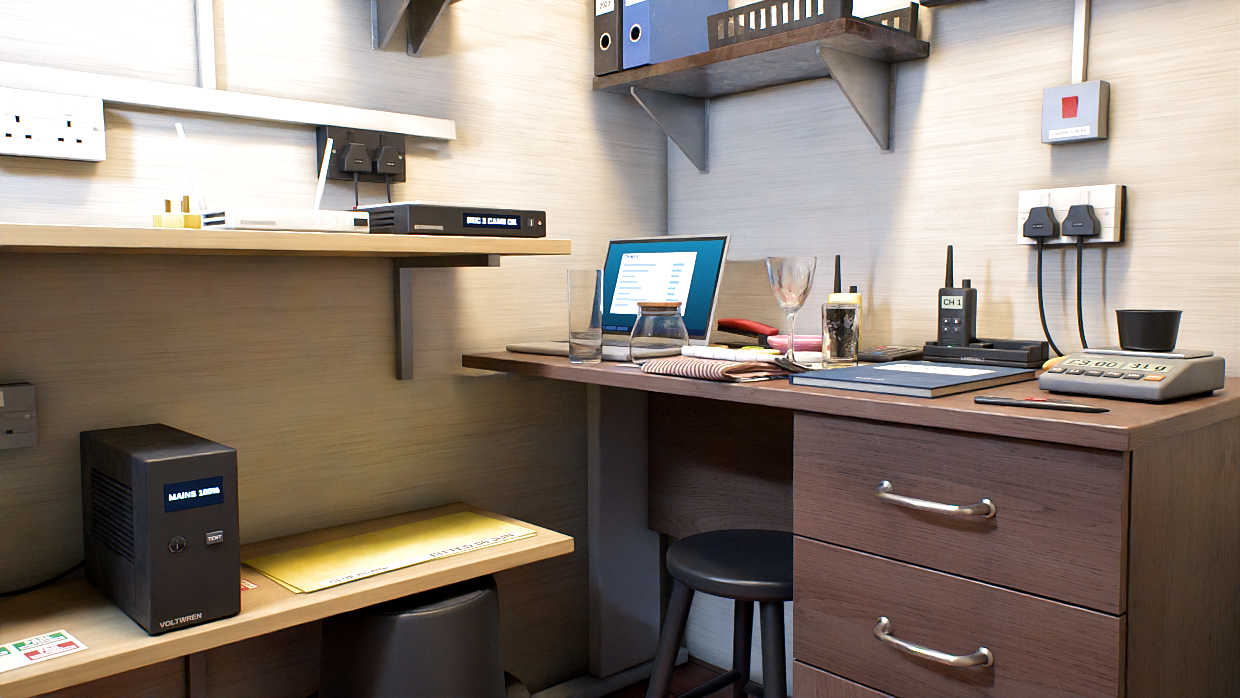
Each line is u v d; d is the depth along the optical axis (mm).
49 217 1369
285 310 1604
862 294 1831
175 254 1476
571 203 2010
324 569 1424
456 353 1836
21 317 1353
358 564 1446
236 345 1553
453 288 1824
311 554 1500
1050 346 1574
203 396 1522
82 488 1380
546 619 2022
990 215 1637
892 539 1167
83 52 1388
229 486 1228
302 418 1634
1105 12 1489
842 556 1222
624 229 2117
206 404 1526
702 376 1355
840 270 1865
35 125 1317
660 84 1929
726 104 2057
